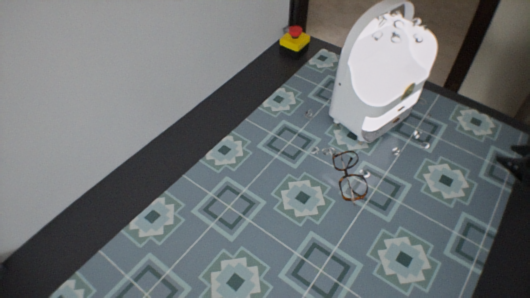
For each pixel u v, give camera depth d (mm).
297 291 661
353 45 712
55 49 598
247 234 735
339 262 694
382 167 837
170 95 885
